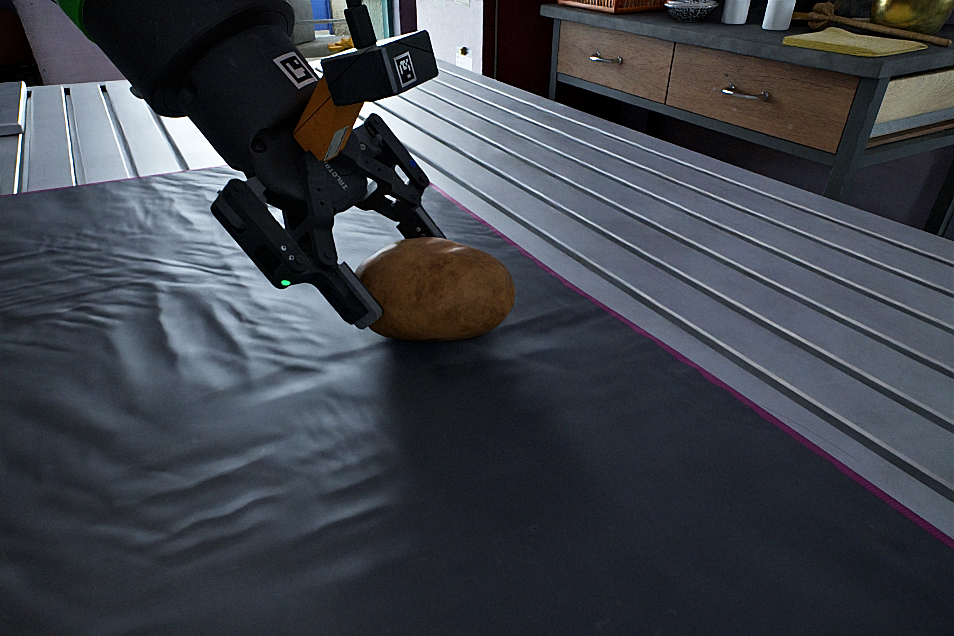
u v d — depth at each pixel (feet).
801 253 1.682
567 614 0.805
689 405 1.151
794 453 1.050
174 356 1.276
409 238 1.412
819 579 0.852
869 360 1.276
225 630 0.788
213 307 1.436
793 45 4.352
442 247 1.235
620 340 1.328
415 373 1.229
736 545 0.895
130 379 1.212
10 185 2.077
